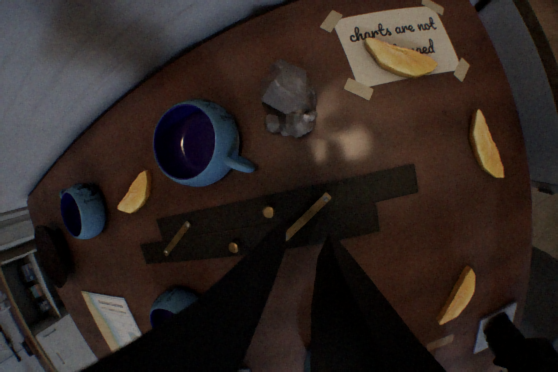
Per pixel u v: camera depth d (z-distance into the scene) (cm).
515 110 18.8
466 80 20.8
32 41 13.0
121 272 41.2
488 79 19.5
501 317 22.0
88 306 48.5
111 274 42.4
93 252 43.1
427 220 25.6
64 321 143.5
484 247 23.4
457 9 18.5
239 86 29.0
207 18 25.4
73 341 142.3
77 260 46.2
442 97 22.4
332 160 27.7
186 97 31.2
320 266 6.3
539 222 79.0
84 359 143.0
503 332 19.4
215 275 34.8
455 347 26.2
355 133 26.4
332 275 5.1
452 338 26.2
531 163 29.1
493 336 20.9
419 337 27.9
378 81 24.5
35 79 18.2
